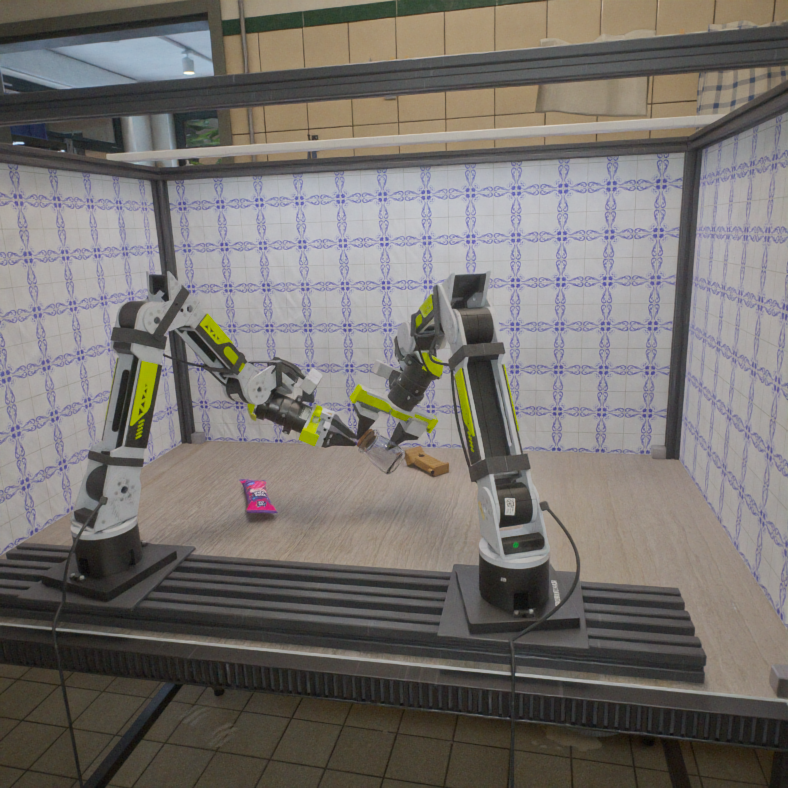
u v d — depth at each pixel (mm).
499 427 945
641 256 1484
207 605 943
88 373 1421
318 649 891
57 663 903
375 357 1666
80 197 1387
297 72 704
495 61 663
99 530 969
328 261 1630
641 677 810
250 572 1026
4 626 976
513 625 834
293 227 1626
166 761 1744
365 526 1258
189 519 1317
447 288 959
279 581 990
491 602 871
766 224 999
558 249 1516
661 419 1564
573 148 1433
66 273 1349
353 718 1874
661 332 1516
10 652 953
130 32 2264
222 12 2133
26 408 1247
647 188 1448
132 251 1571
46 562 1074
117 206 1511
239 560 1058
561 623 836
